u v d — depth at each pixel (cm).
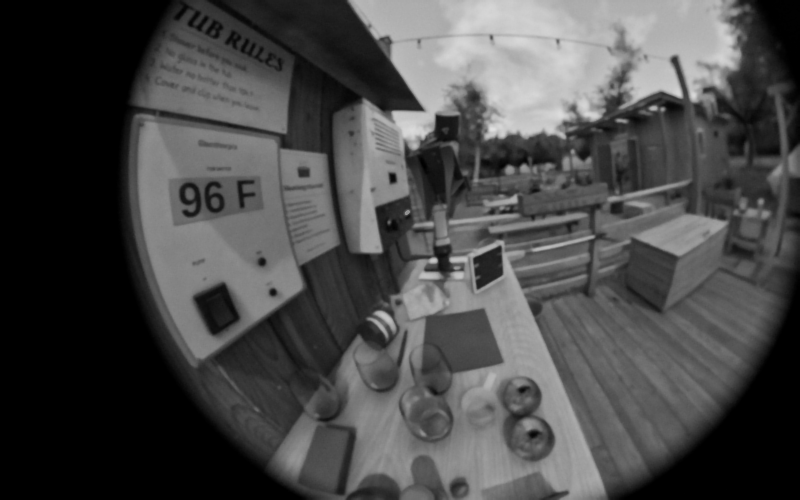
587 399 46.5
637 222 128.4
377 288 56.5
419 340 37.9
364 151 42.7
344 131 42.2
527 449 8.6
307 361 17.9
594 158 777.2
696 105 257.0
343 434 9.8
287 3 15.2
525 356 29.7
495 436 13.2
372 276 55.3
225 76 11.6
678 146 318.5
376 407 17.9
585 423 33.9
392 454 9.4
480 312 47.6
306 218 32.0
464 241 344.4
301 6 17.3
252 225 14.9
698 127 275.2
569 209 126.8
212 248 8.5
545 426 11.3
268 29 19.2
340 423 12.5
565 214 279.2
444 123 35.5
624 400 35.9
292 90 27.8
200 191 7.9
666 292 76.1
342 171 42.9
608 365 61.4
